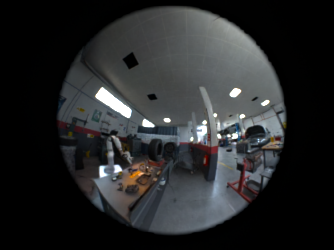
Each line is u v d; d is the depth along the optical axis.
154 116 6.240
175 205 0.349
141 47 0.729
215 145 1.362
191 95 3.021
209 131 1.610
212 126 1.596
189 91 2.750
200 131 8.027
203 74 1.651
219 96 2.580
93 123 1.094
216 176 1.016
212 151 1.318
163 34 0.465
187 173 1.686
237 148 1.995
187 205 0.326
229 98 2.433
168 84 2.421
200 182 0.983
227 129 4.767
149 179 0.507
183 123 8.198
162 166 1.042
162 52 1.004
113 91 2.041
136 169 0.654
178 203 0.393
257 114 2.659
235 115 4.343
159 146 1.633
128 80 1.890
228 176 0.750
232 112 3.900
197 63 1.272
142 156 3.467
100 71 0.827
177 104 3.998
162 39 0.600
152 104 4.079
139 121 5.039
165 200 0.467
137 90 2.649
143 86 2.441
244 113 3.464
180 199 0.492
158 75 1.925
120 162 1.579
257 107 1.793
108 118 1.962
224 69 1.088
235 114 4.138
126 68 1.292
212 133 1.520
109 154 0.484
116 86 1.991
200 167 1.922
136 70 1.520
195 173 1.591
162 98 3.447
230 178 0.631
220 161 2.038
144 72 1.695
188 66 1.465
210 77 1.679
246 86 1.131
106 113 1.809
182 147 7.686
